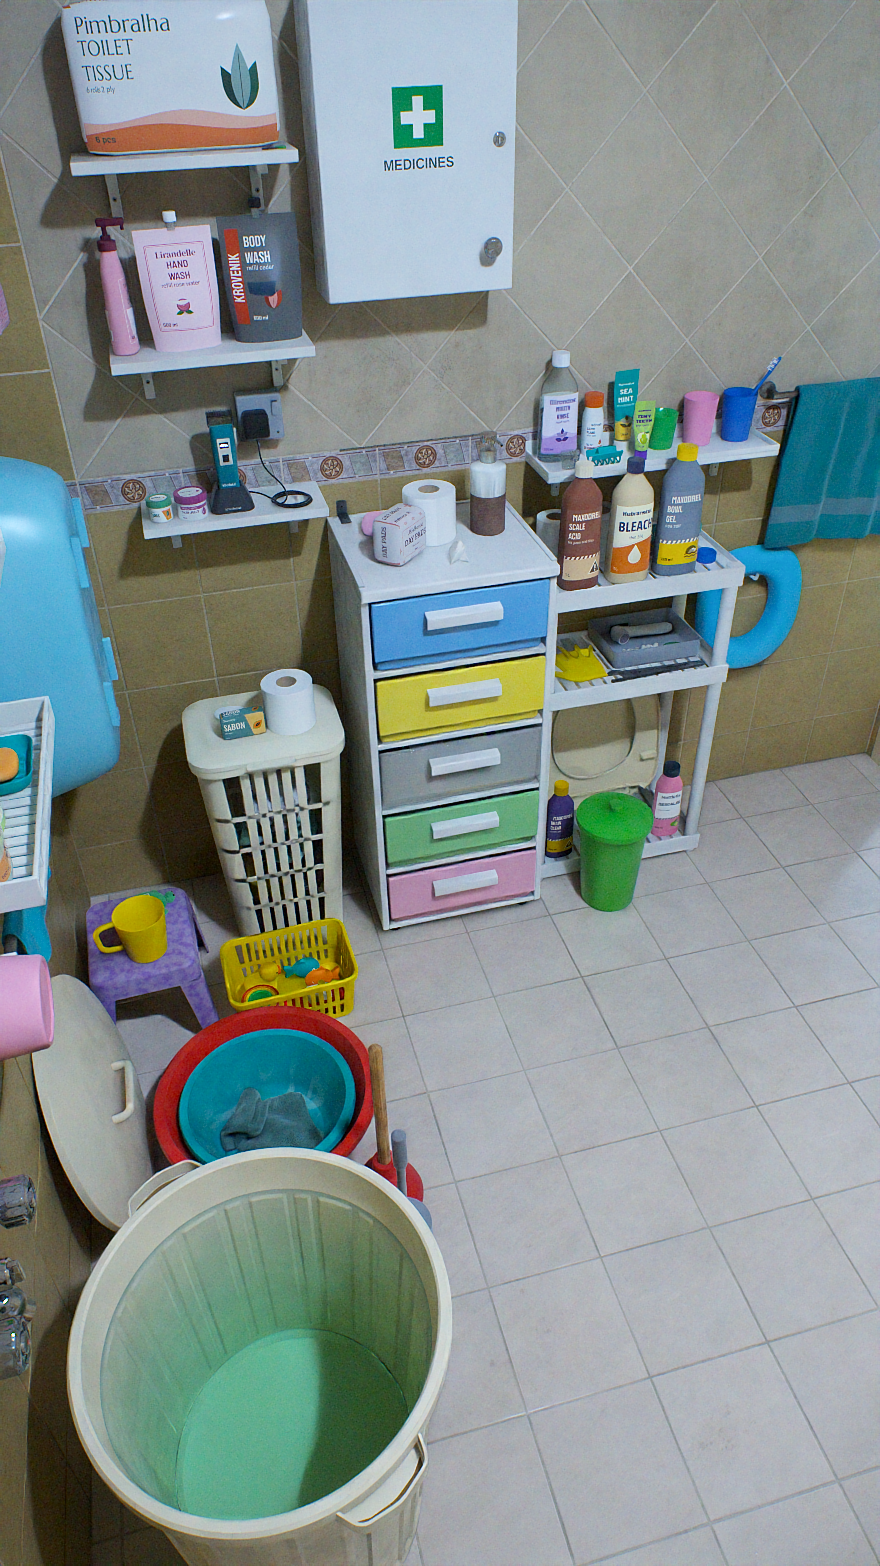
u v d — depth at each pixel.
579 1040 2.222
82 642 1.757
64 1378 1.533
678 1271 1.816
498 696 2.133
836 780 2.925
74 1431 1.537
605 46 1.829
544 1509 1.536
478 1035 2.240
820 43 1.914
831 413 2.292
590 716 2.660
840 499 2.431
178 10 1.565
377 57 1.643
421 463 2.184
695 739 2.834
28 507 1.654
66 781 1.917
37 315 1.849
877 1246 1.842
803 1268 1.814
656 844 2.649
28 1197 1.063
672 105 1.911
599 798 2.466
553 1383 1.675
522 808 2.328
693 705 2.759
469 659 2.080
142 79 1.599
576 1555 1.489
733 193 2.028
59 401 1.940
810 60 1.925
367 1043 2.231
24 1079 1.612
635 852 2.415
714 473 2.359
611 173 1.951
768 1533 1.504
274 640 2.337
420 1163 1.998
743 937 2.450
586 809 2.437
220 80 1.625
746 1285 1.793
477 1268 1.830
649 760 2.730
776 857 2.672
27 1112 1.593
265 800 2.173
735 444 2.247
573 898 2.572
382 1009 2.306
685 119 1.930
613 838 2.361
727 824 2.784
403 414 2.115
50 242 1.789
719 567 2.248
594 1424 1.625
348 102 1.668
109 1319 1.293
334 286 1.820
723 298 2.145
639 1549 1.493
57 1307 1.566
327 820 2.254
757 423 2.328
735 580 2.238
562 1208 1.916
